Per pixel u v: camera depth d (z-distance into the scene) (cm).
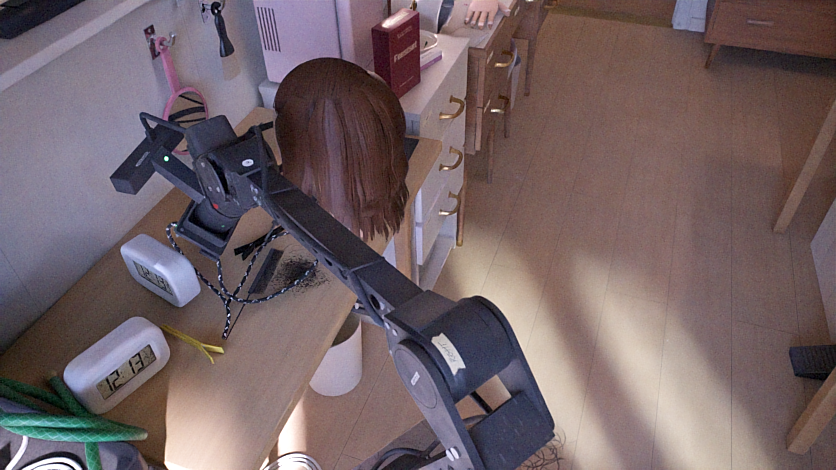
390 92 88.1
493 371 51.1
